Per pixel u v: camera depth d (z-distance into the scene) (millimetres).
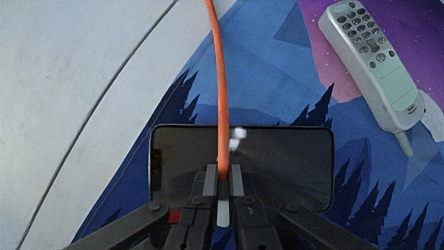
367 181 154
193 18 175
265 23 174
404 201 151
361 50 145
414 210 150
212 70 166
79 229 146
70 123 160
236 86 165
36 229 145
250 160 147
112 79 167
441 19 182
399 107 140
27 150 156
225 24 172
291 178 146
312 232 66
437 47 176
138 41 171
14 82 166
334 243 59
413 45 174
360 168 155
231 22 173
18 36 174
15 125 159
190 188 145
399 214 149
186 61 168
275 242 57
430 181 154
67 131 159
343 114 162
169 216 82
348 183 154
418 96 141
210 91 164
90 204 150
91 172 154
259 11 176
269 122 160
